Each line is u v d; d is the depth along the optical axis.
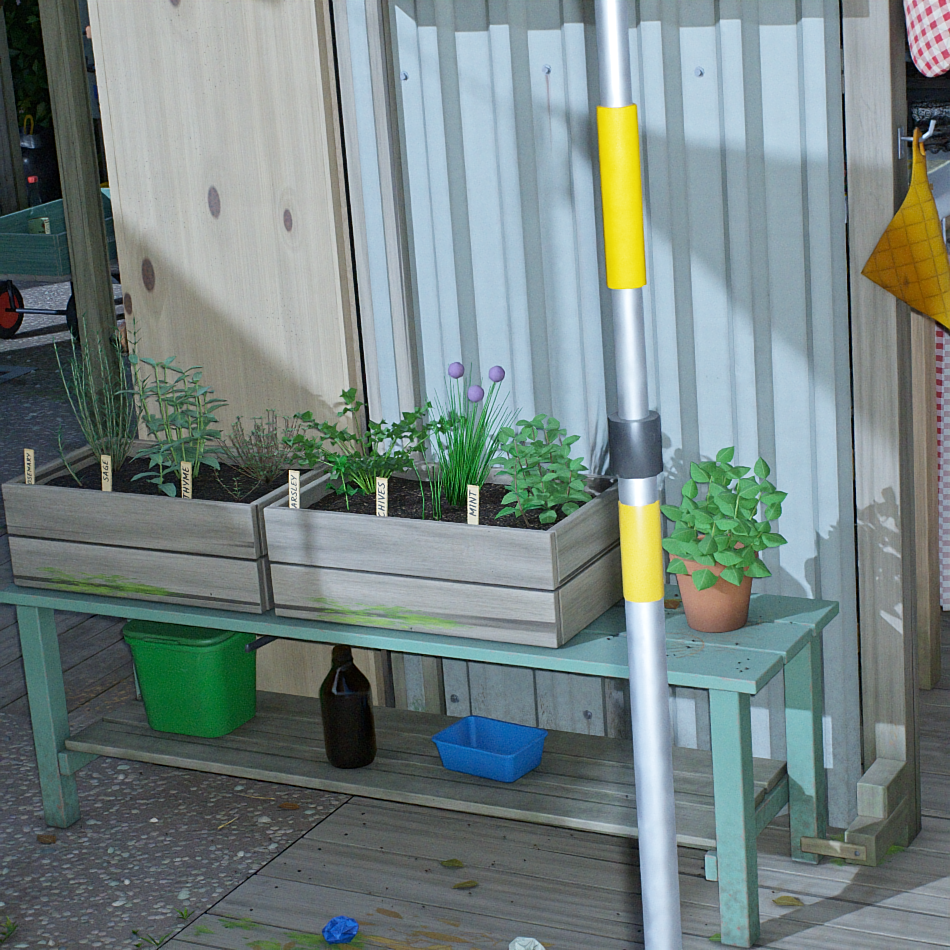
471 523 3.424
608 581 3.511
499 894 3.573
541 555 3.342
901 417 3.436
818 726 3.539
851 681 3.592
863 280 3.390
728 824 3.299
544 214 3.629
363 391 3.893
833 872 3.562
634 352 1.556
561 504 3.484
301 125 3.800
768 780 3.521
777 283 3.478
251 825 3.879
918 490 4.123
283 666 4.136
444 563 3.425
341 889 3.635
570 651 3.371
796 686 3.511
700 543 3.282
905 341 3.428
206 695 3.811
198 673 3.799
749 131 3.410
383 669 4.013
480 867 3.673
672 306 3.542
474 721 3.705
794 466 3.550
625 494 1.585
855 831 3.477
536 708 3.884
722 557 3.316
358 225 3.768
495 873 3.643
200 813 3.940
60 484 3.853
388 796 3.593
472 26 3.595
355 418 3.926
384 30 3.648
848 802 3.644
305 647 4.101
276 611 3.597
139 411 4.126
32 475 3.799
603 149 1.520
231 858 3.763
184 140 3.917
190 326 4.020
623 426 1.564
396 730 3.816
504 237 3.649
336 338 3.886
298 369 3.940
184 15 3.846
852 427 4.168
